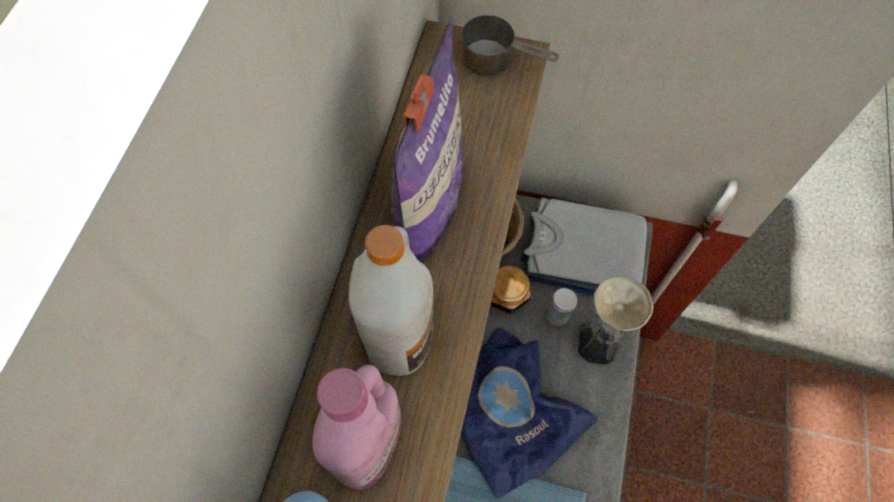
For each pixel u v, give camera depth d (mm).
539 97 1408
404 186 762
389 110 1042
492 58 1069
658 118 1380
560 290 1443
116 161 399
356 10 776
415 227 857
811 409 2304
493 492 1333
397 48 1007
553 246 1537
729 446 2246
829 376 2356
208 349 578
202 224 518
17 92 420
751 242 2586
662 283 1951
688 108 1334
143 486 518
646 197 1638
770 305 2471
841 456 2236
